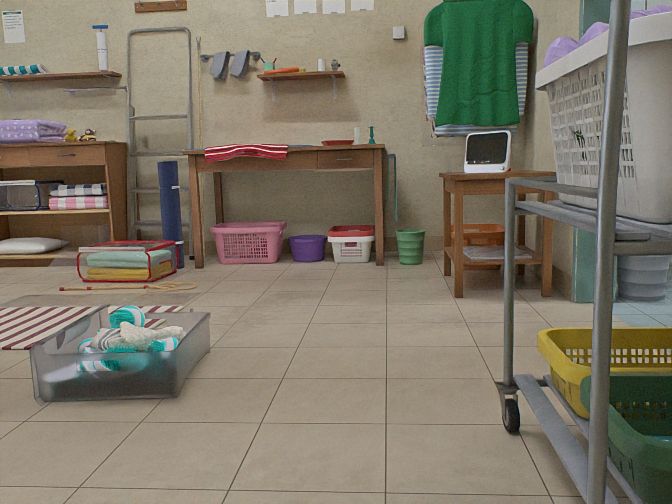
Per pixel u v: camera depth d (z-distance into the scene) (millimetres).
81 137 4141
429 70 3225
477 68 3133
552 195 2577
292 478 1183
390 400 1555
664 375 1024
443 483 1147
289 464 1239
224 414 1499
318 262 3778
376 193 3525
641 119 780
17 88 4204
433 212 4088
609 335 743
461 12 3091
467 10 3085
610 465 949
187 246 4264
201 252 3674
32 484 1191
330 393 1615
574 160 1075
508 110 3149
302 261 3801
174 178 3624
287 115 4074
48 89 4187
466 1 3078
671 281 2893
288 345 2057
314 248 3780
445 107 3175
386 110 4013
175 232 3661
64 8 4093
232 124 4114
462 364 1811
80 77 4096
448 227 3155
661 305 2442
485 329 2176
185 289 3036
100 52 4008
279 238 3843
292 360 1898
